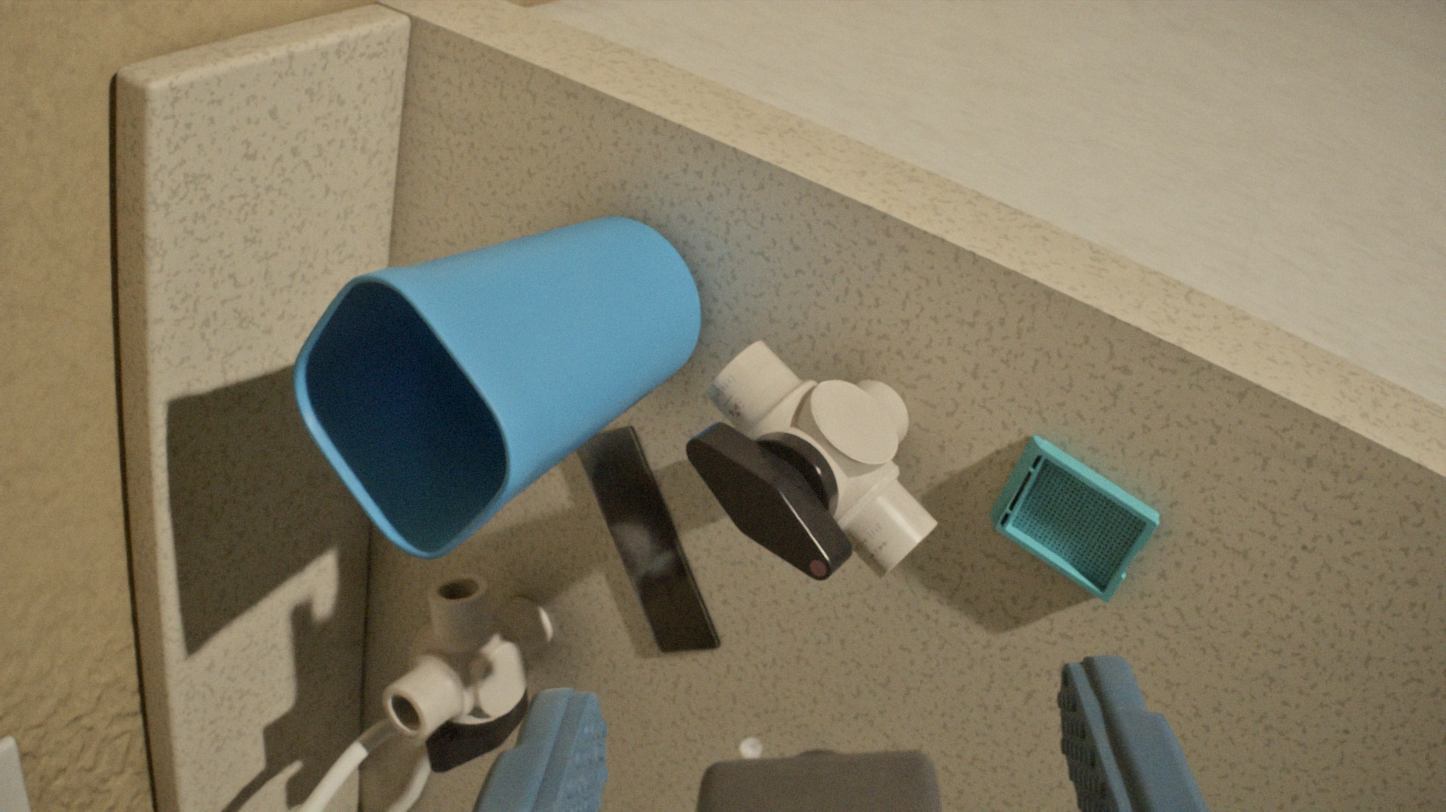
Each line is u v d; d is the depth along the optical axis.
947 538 0.380
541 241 0.363
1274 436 0.317
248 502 0.454
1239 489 0.327
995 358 0.352
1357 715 0.328
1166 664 0.355
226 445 0.432
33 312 0.366
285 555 0.484
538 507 0.467
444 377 0.386
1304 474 0.316
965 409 0.363
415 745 0.564
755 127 0.388
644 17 0.505
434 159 0.436
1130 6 0.683
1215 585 0.339
